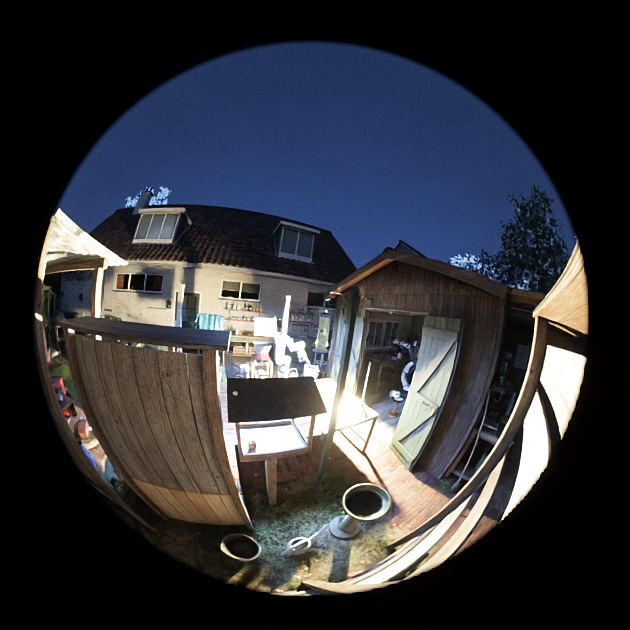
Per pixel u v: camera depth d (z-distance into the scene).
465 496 0.239
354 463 1.684
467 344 1.313
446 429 1.298
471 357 1.246
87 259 0.363
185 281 4.506
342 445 2.068
